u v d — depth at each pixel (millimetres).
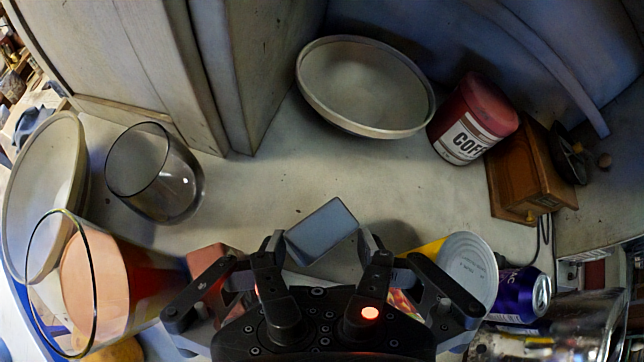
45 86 250
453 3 224
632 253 285
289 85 294
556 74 183
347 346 61
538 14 158
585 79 182
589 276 371
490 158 316
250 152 243
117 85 147
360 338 62
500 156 297
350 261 230
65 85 147
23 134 168
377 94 314
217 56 122
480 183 305
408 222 258
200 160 241
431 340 59
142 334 155
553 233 304
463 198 287
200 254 129
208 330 69
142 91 152
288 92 299
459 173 302
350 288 94
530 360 106
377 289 82
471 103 215
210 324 73
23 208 110
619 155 154
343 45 282
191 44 105
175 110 161
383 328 67
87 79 139
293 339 62
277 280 89
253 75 165
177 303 72
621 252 278
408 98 291
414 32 300
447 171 299
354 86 316
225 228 219
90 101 174
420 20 275
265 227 228
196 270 125
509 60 261
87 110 202
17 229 91
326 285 213
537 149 210
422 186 280
